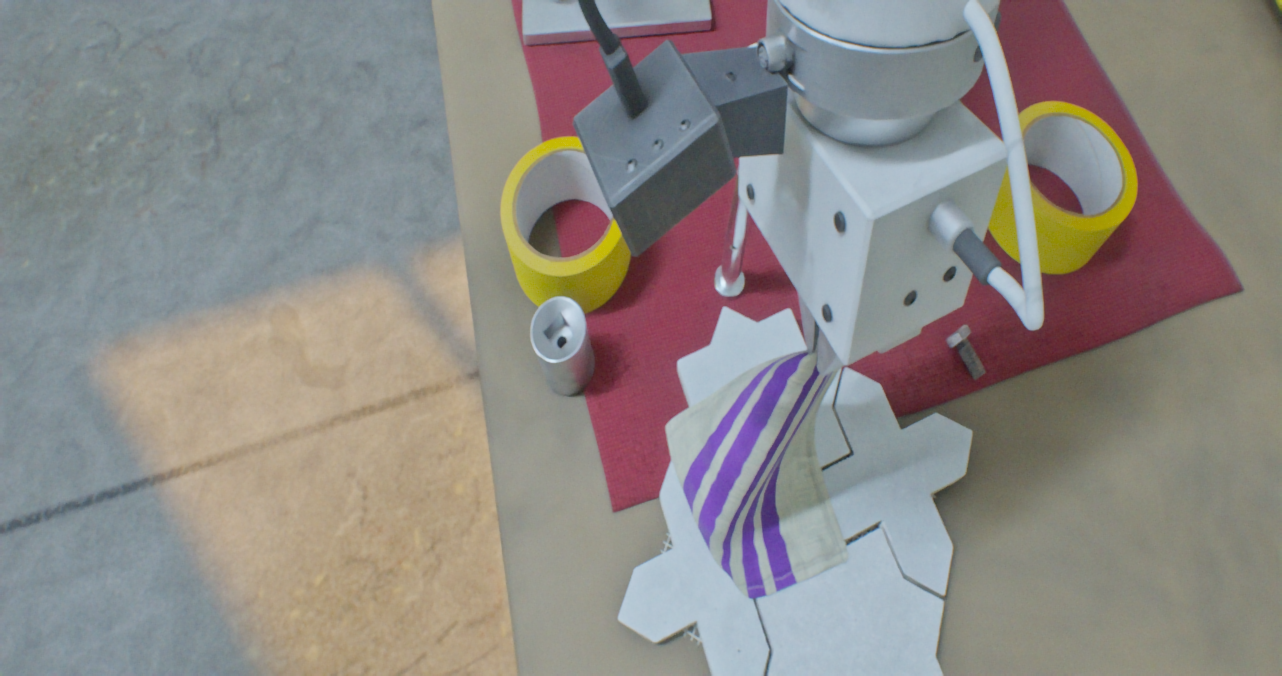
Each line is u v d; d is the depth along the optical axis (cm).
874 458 45.5
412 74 174.5
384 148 165.3
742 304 51.4
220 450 135.9
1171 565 44.2
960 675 41.6
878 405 46.9
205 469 134.4
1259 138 57.9
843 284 23.8
